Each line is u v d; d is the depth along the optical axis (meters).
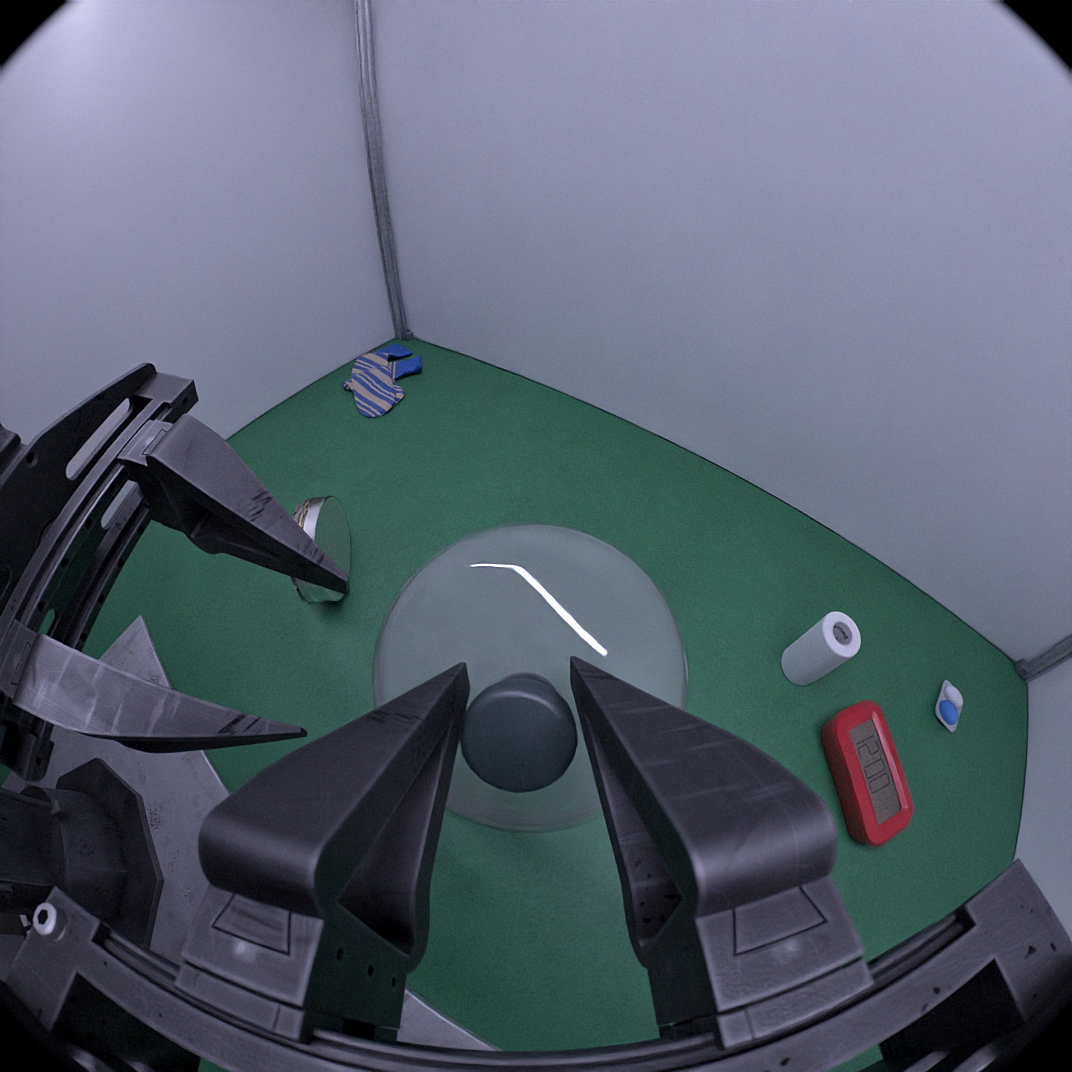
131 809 0.205
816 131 0.183
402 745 0.062
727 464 0.499
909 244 0.199
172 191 0.262
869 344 0.287
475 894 0.227
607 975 0.185
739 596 0.389
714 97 0.210
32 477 0.061
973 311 0.190
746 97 0.194
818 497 0.434
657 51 0.196
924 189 0.156
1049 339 0.140
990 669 0.307
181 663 0.320
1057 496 0.195
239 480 0.102
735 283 0.341
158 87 0.145
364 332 0.667
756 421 0.432
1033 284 0.128
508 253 0.480
